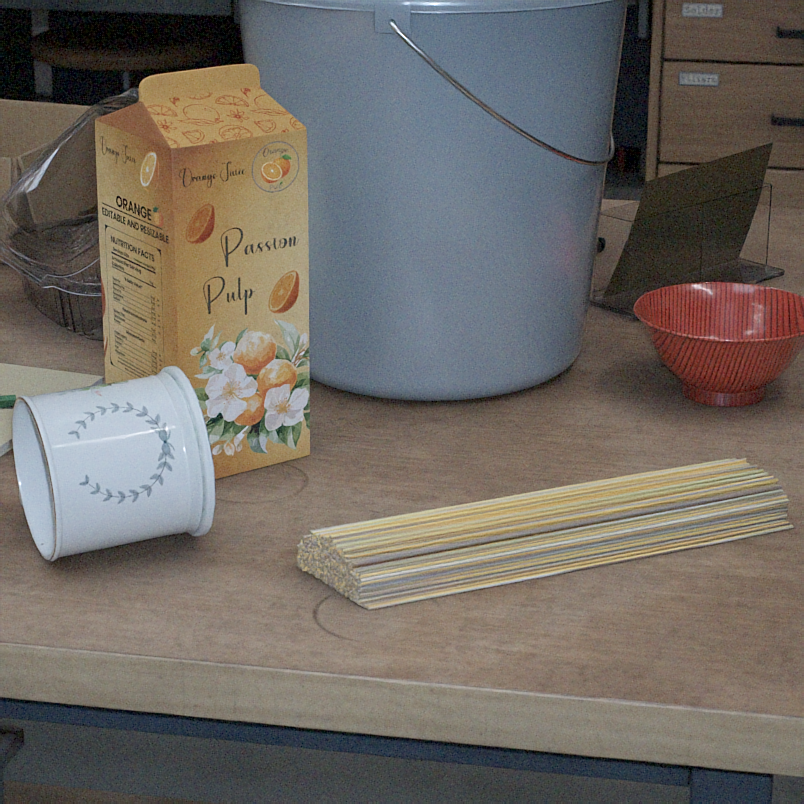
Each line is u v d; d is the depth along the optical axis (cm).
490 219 125.2
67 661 99.3
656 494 110.5
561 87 123.9
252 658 98.2
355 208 125.4
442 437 125.4
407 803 236.1
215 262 114.6
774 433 126.1
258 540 111.1
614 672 97.0
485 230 125.4
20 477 111.4
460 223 124.9
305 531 112.2
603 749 95.3
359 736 104.0
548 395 132.4
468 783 240.2
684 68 309.8
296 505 115.6
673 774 101.3
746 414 129.2
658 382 134.7
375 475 119.7
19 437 110.8
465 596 104.6
